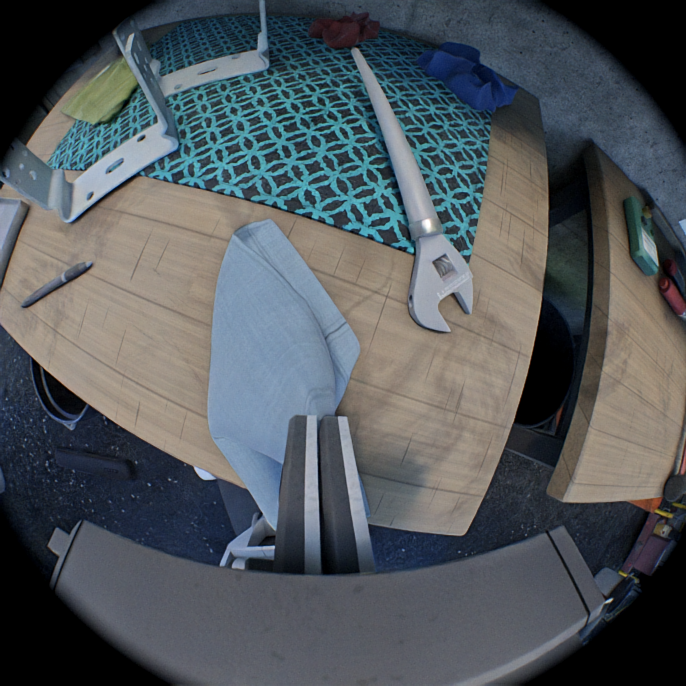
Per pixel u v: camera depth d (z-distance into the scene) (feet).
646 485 0.823
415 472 0.687
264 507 0.590
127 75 0.608
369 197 0.710
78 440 3.001
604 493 0.769
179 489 3.194
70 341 0.598
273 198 0.682
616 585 2.915
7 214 0.540
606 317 0.840
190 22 0.710
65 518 2.740
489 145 0.799
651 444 0.834
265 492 0.593
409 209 0.647
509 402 0.731
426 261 0.662
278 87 0.714
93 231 0.627
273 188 0.684
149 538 3.026
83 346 0.604
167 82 0.651
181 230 0.664
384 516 0.670
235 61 0.687
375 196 0.712
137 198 0.652
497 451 0.717
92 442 3.046
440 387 0.710
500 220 0.772
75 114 0.611
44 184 0.428
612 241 0.856
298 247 0.695
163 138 0.638
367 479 0.673
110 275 0.630
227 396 0.469
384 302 0.709
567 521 3.834
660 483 0.853
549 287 2.902
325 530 0.168
